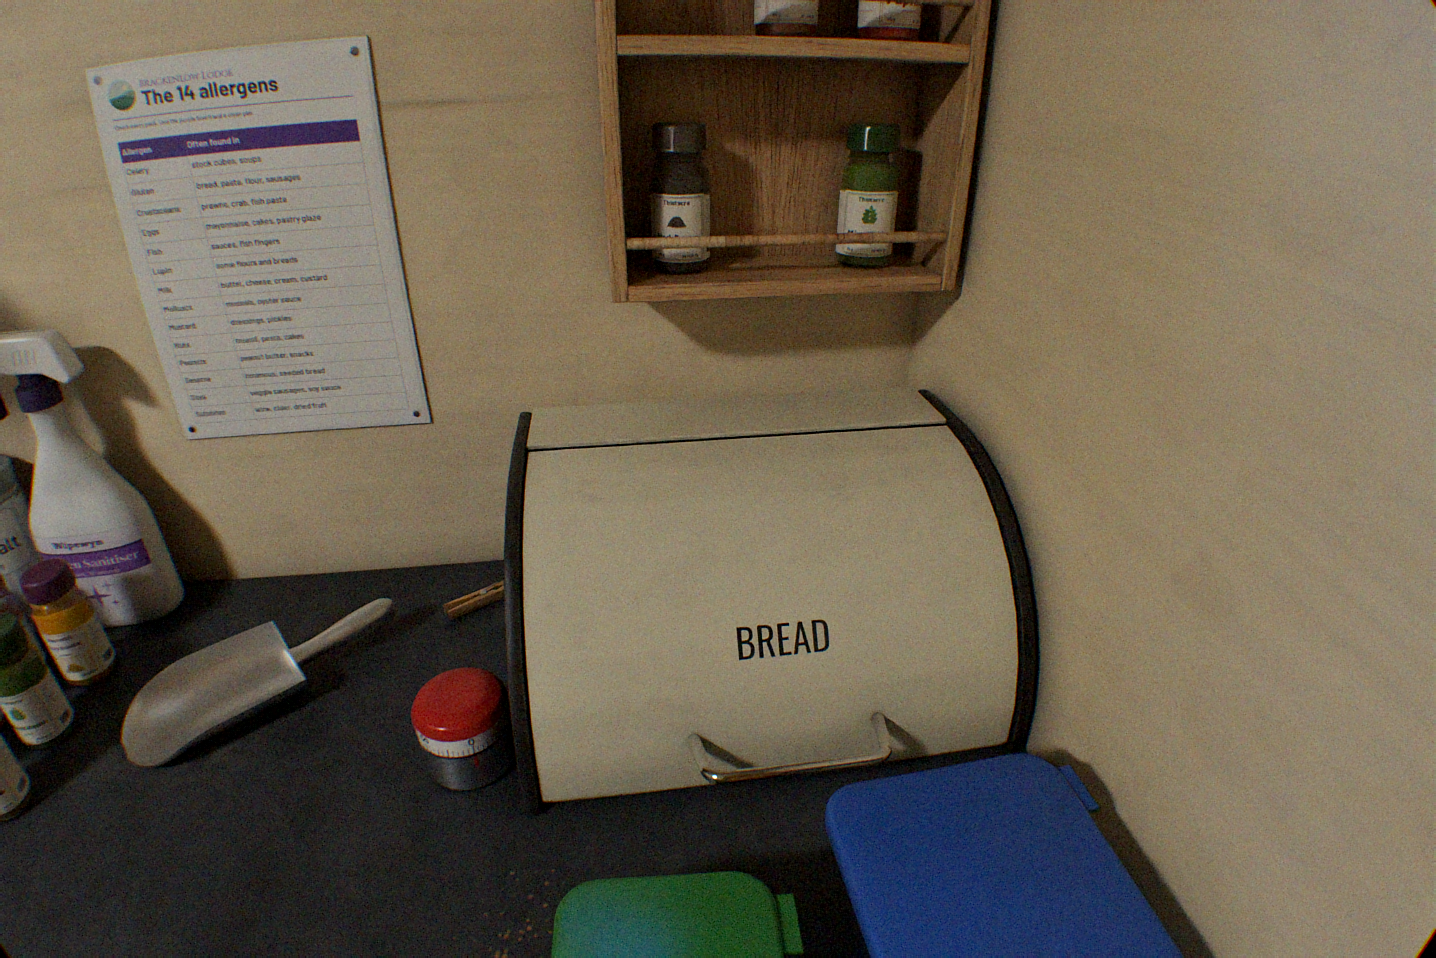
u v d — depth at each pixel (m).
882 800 0.373
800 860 0.432
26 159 0.476
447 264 0.570
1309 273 0.265
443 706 0.458
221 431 0.601
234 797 0.458
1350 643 0.255
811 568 0.470
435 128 0.522
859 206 0.539
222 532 0.650
